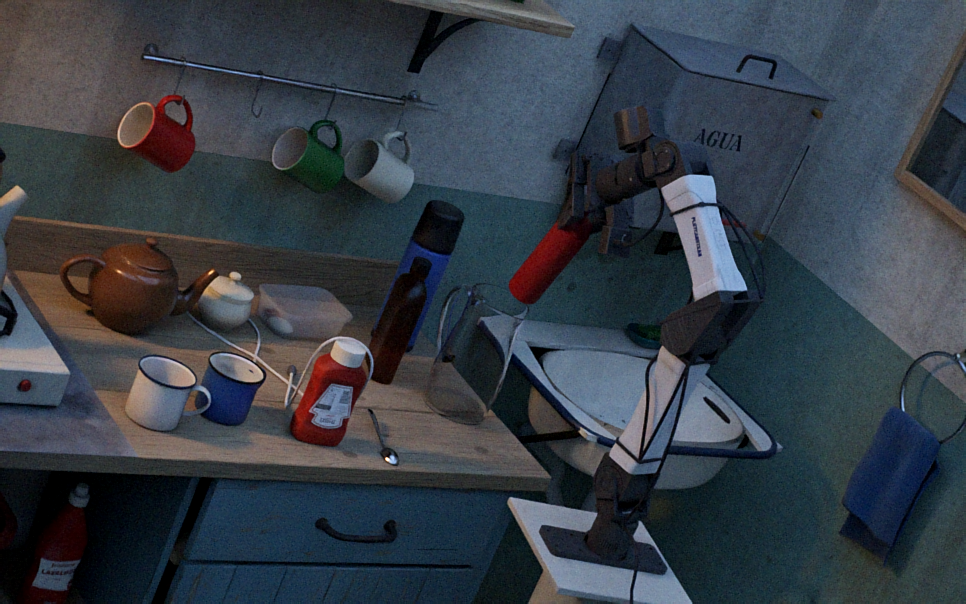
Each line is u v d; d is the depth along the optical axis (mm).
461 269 3994
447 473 3454
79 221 3525
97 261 3399
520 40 3785
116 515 3428
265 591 3406
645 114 3245
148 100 3471
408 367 3743
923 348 4018
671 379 3201
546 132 3924
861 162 4177
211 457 3201
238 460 3225
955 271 3975
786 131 3948
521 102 3859
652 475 3288
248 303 3573
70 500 3345
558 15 3584
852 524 4075
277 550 3372
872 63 4177
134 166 3523
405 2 3367
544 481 3578
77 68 3376
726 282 3143
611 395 4195
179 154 3429
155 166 3543
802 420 4241
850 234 4184
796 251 4292
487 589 4492
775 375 4308
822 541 4173
